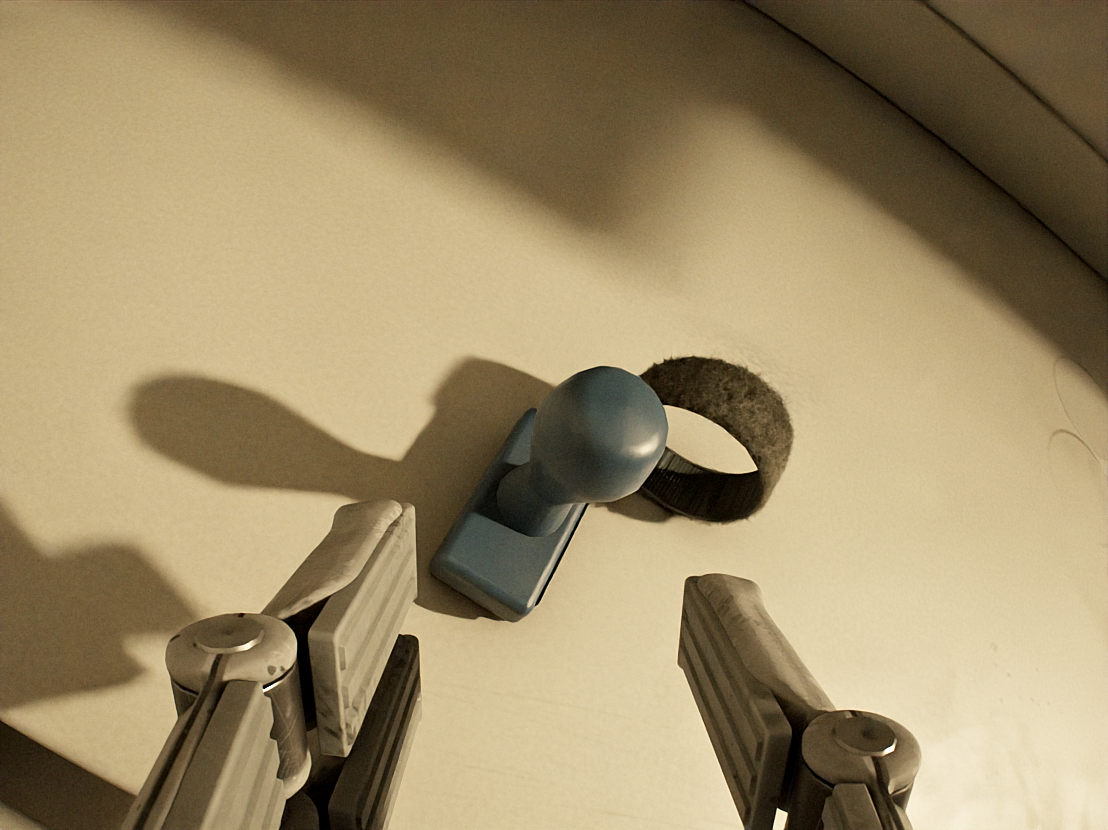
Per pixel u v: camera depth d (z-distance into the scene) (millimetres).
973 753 235
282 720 76
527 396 233
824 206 362
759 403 199
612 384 153
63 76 219
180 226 212
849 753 79
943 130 475
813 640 231
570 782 180
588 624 204
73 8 235
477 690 183
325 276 224
